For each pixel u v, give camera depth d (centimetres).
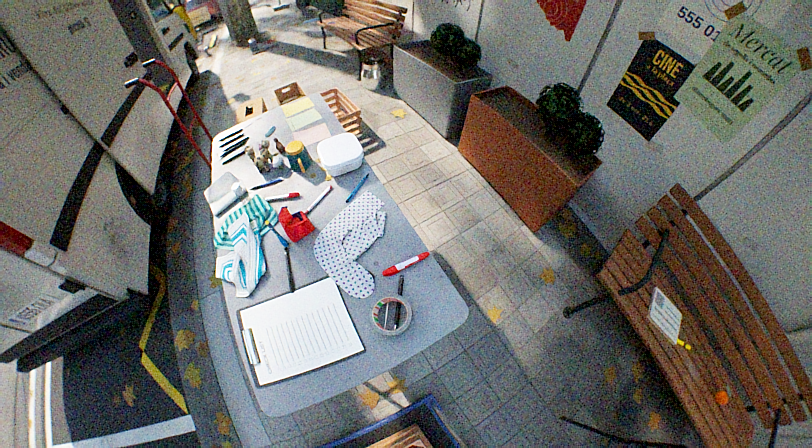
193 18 564.1
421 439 58.9
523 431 79.7
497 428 82.7
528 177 132.6
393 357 49.7
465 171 180.8
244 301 55.7
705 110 52.2
